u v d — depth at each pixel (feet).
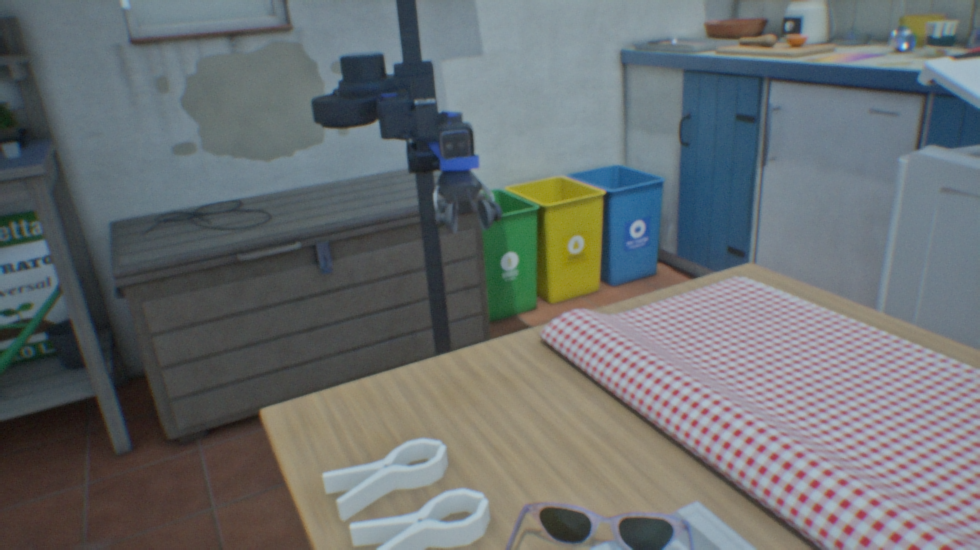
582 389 2.769
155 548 5.587
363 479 2.292
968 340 4.423
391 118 3.576
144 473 6.501
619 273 9.632
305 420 2.700
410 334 7.622
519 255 8.759
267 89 7.899
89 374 6.441
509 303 8.949
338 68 8.179
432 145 3.671
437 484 2.298
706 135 8.788
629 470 2.297
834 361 2.777
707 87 8.583
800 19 8.548
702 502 2.136
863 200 7.124
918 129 6.467
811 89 7.359
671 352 2.895
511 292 8.903
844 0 8.942
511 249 8.674
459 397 2.776
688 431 2.333
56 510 6.100
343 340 7.265
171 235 6.826
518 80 9.279
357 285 7.155
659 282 9.708
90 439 7.082
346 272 7.042
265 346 6.900
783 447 2.107
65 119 7.119
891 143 6.717
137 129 7.440
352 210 7.165
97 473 6.550
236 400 6.940
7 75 6.791
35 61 6.856
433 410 2.703
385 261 7.198
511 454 2.418
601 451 2.399
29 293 6.960
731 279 3.579
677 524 1.887
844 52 7.831
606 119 10.108
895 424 2.374
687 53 8.828
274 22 7.834
